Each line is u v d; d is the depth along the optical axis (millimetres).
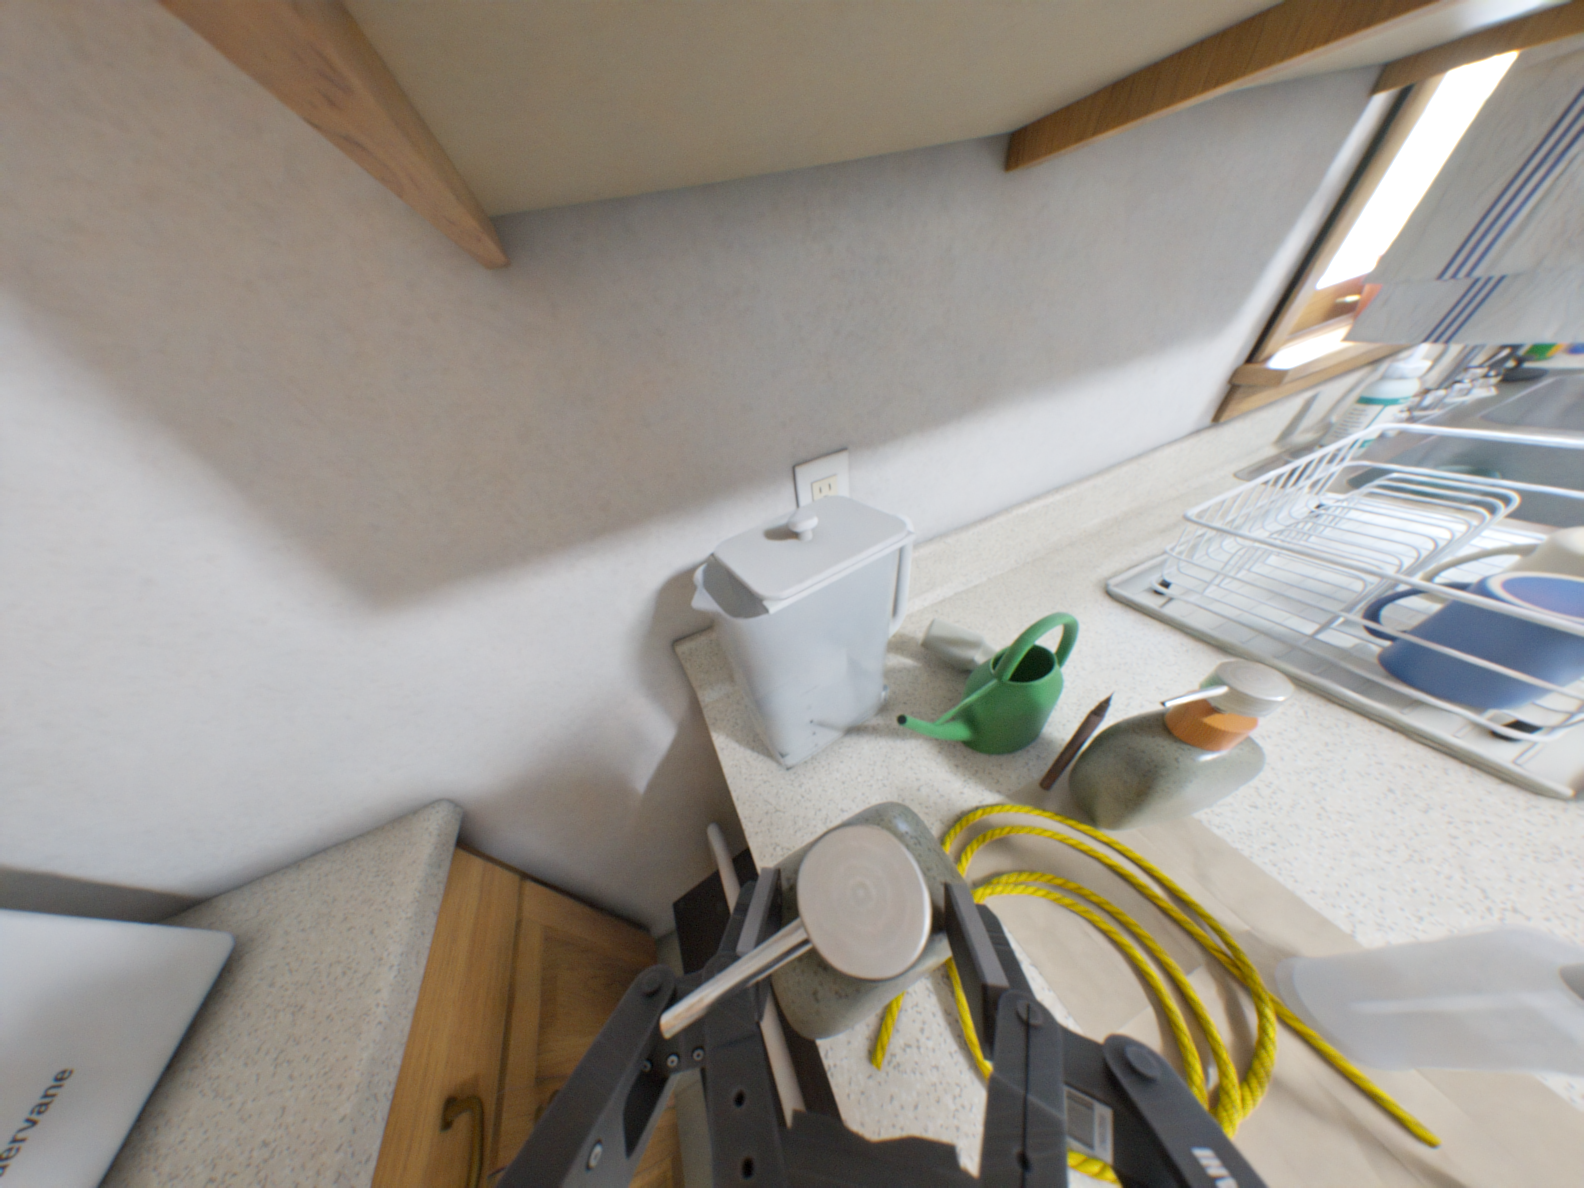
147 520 262
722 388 347
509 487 328
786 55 144
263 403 251
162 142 193
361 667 365
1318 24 197
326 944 388
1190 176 409
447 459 301
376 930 390
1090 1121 79
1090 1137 79
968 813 376
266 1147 292
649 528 395
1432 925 276
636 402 328
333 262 231
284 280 228
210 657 317
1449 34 364
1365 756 359
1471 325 471
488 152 165
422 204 132
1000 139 324
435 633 373
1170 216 426
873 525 319
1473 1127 218
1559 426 828
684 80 145
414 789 469
